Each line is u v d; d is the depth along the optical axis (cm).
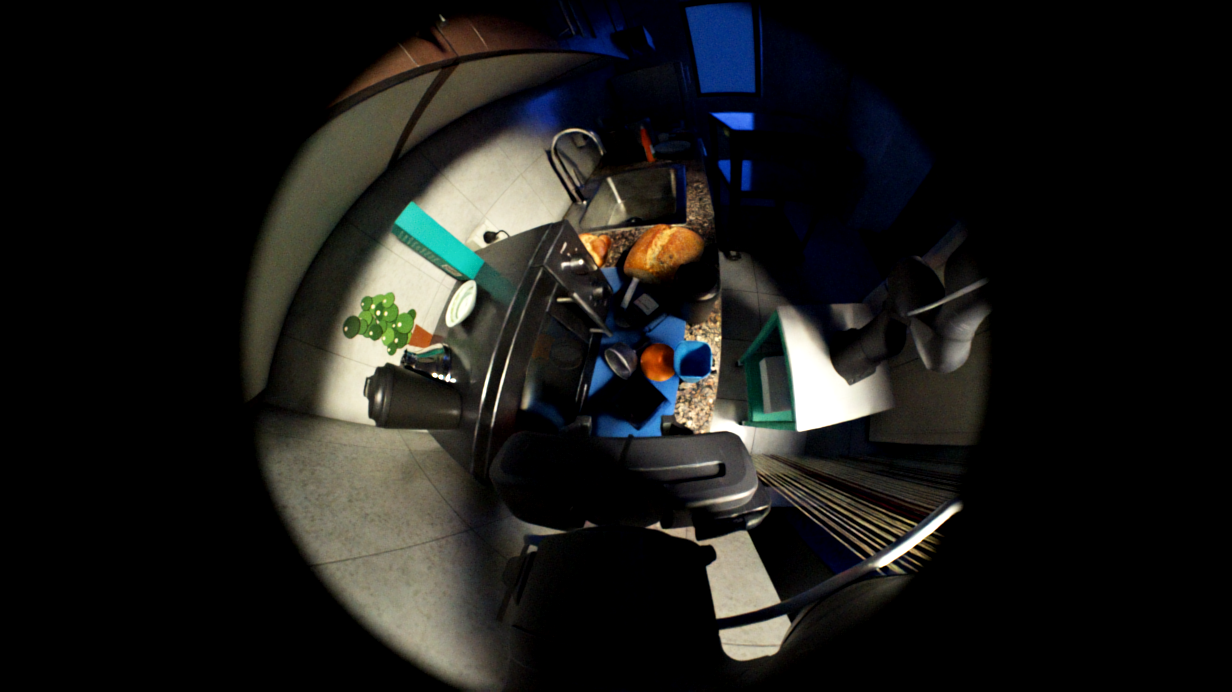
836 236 111.3
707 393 39.3
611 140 71.8
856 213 88.0
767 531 74.3
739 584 11.1
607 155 98.0
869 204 71.0
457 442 23.2
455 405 23.6
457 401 24.2
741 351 121.2
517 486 9.8
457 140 27.1
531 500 9.9
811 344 46.5
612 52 27.6
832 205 118.3
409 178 21.6
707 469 12.1
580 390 42.2
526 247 31.7
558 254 30.9
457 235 39.6
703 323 44.3
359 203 14.1
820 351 44.6
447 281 40.5
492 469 11.0
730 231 114.0
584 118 71.0
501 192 47.9
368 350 23.2
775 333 115.7
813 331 47.2
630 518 10.6
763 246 117.6
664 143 78.4
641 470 12.8
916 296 11.6
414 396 17.2
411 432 31.5
